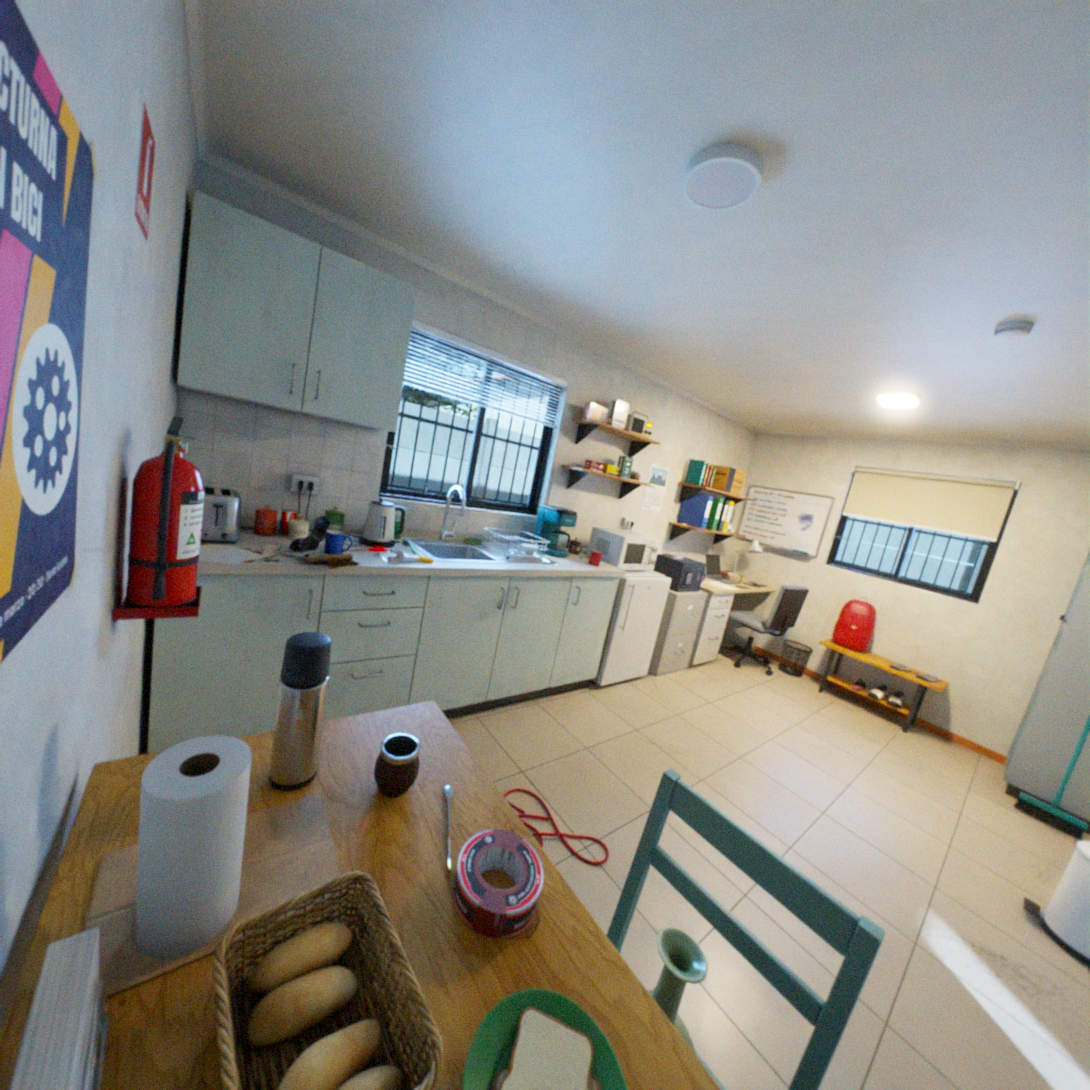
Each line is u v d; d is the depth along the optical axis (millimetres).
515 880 674
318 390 1696
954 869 1872
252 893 578
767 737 2744
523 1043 459
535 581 2341
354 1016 470
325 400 1755
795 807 2103
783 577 4300
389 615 1864
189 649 1444
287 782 755
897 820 2147
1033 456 2983
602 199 1419
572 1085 432
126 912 523
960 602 3242
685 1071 482
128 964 474
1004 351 1829
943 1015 1249
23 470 430
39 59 370
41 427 464
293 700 730
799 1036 1136
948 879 1806
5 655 423
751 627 3841
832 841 1914
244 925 483
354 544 2034
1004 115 863
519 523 2918
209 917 505
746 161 1098
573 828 1713
